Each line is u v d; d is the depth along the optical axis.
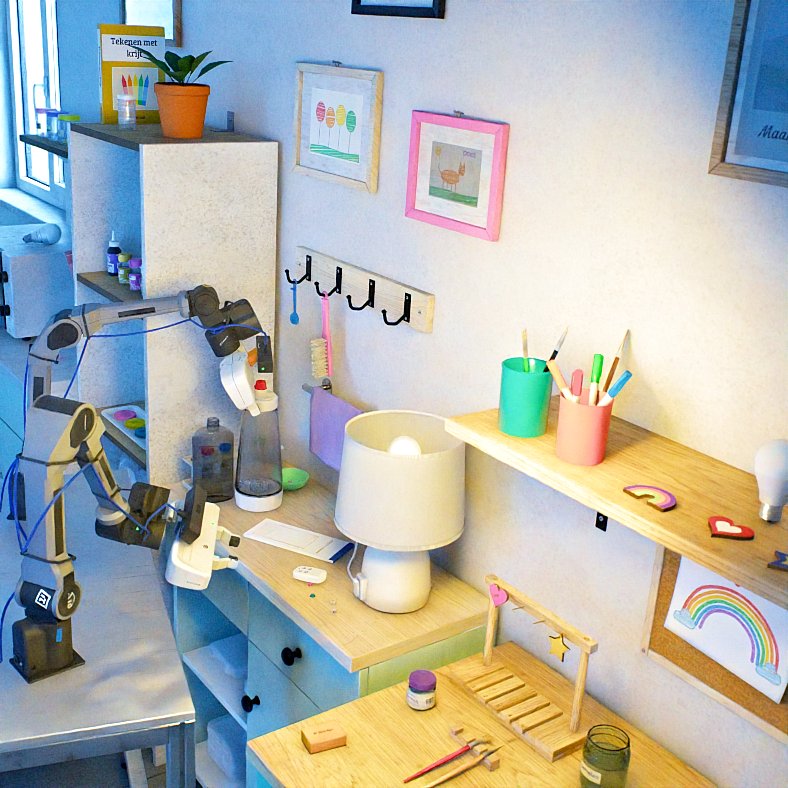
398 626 1.861
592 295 1.661
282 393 2.523
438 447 1.949
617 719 1.725
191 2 2.597
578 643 1.604
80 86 3.272
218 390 2.434
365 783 1.547
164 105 2.271
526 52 1.697
